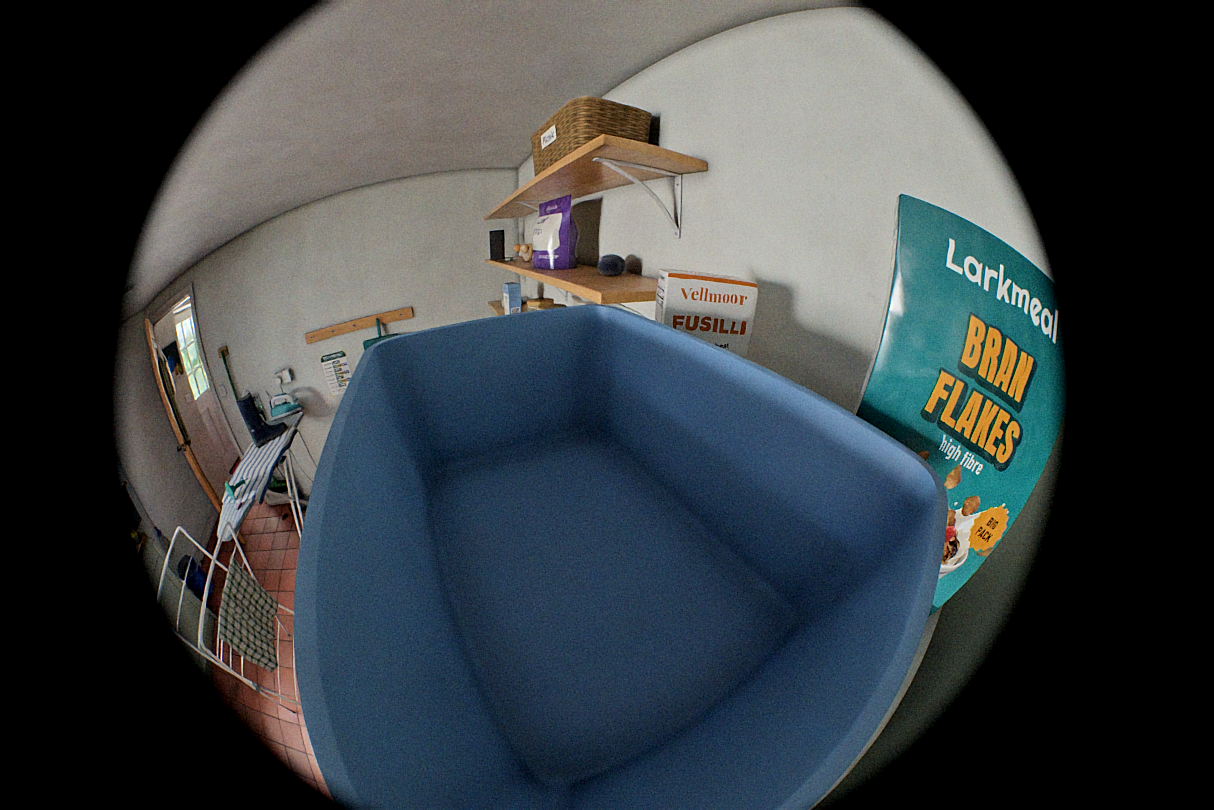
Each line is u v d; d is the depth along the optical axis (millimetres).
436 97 515
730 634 153
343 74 217
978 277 52
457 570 201
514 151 1222
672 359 252
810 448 153
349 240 1305
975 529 63
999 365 50
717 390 215
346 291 1434
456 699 81
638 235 725
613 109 452
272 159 370
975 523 65
